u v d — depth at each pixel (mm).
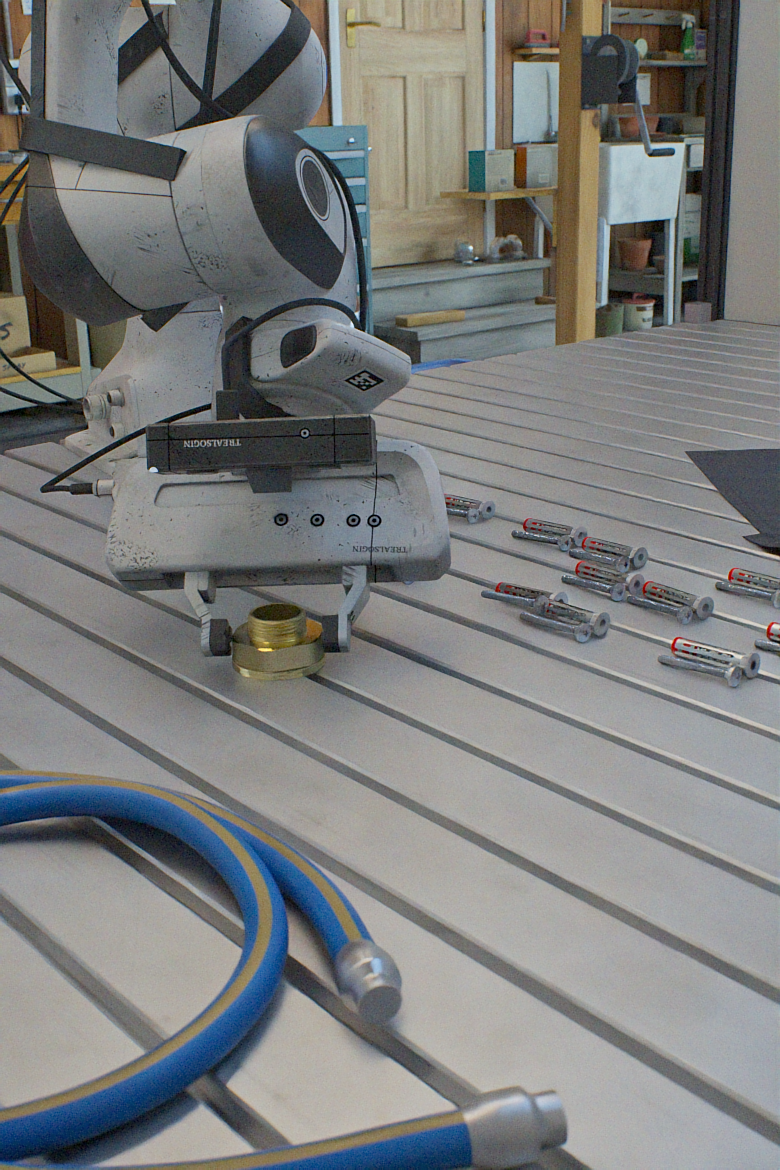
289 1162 380
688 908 527
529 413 1384
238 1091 434
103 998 495
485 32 6035
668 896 536
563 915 525
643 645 785
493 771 641
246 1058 449
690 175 7111
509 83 6209
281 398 789
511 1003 474
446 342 5540
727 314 1950
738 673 724
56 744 679
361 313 853
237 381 780
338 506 774
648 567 916
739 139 1864
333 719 700
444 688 734
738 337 1811
